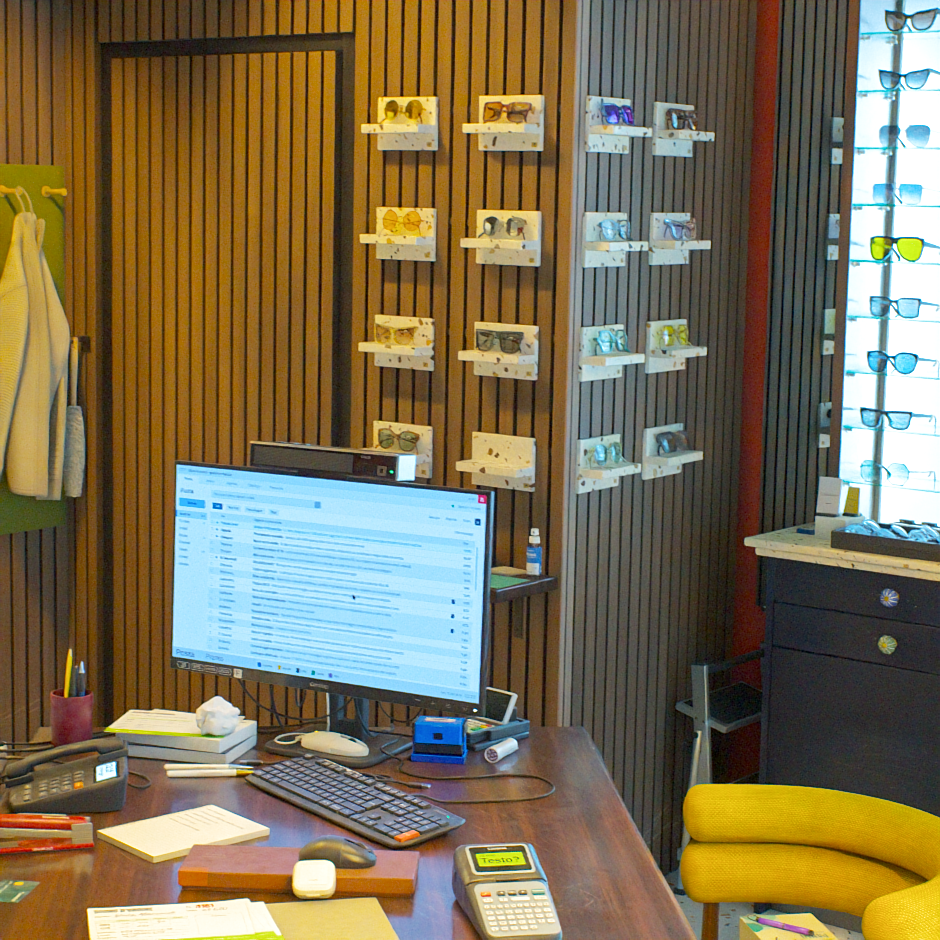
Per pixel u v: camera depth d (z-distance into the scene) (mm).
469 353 4658
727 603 5343
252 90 5103
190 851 2934
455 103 4707
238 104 5138
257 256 5146
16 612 5588
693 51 4917
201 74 5209
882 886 3284
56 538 5675
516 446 4674
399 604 3426
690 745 5039
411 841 3049
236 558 3578
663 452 4954
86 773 3259
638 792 5037
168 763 3478
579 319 4597
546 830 3155
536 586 4587
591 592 4756
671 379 4979
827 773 4800
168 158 5312
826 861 3357
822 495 4853
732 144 5127
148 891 2848
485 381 4729
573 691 4730
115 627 5613
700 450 5138
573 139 4510
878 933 2858
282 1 5012
